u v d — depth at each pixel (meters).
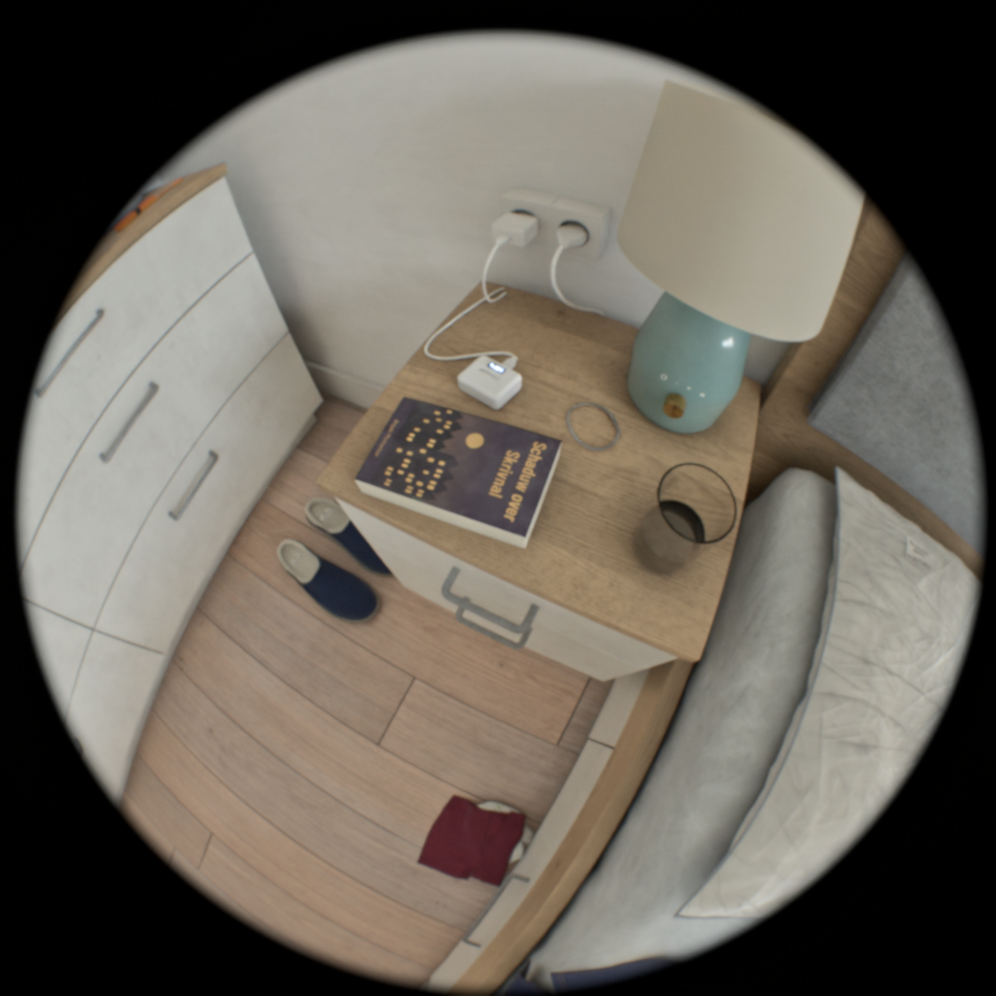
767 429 0.533
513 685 0.873
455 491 0.413
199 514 0.808
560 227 0.441
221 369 0.714
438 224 0.556
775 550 0.467
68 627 0.481
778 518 0.490
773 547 0.473
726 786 0.340
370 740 0.820
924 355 0.253
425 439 0.439
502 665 0.892
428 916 0.626
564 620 0.470
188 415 0.680
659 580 0.402
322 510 1.030
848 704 0.279
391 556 0.621
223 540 0.915
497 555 0.416
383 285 0.730
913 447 0.346
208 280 0.571
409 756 0.806
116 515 0.574
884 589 0.318
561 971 0.267
